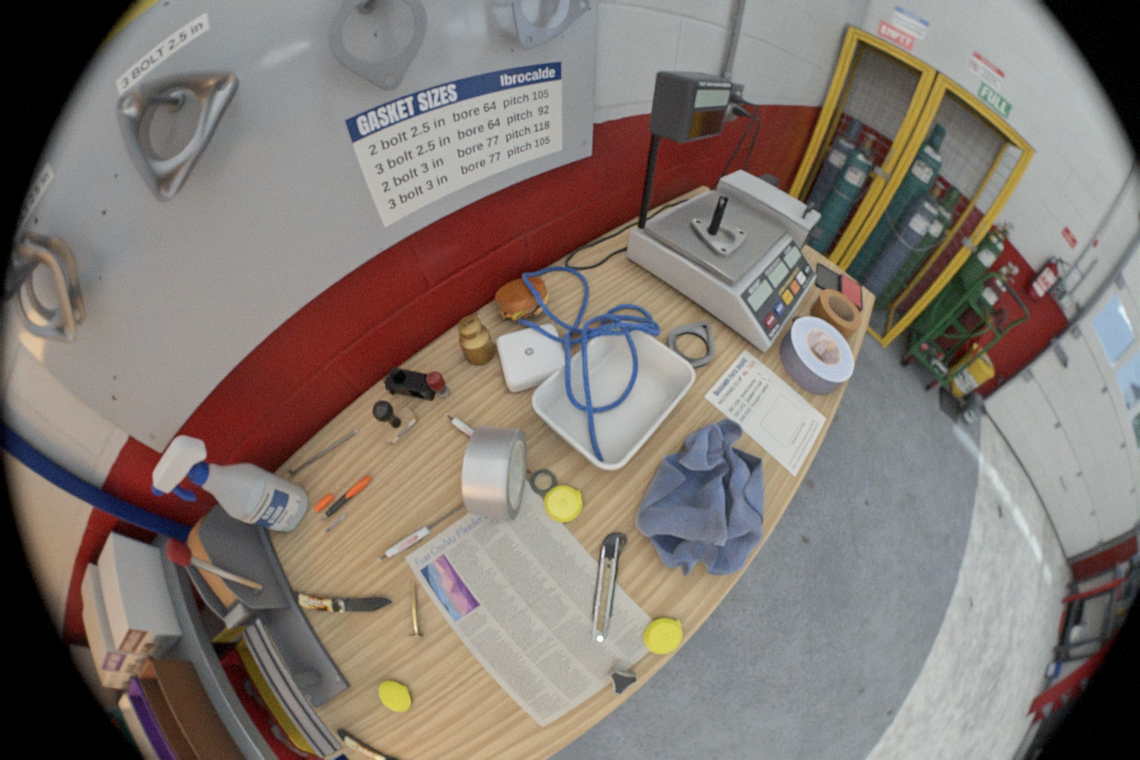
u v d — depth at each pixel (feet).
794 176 5.489
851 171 4.457
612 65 1.312
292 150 0.634
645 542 1.319
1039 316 2.733
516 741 0.806
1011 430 4.207
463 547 1.272
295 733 0.819
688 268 1.854
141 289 0.380
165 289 0.474
